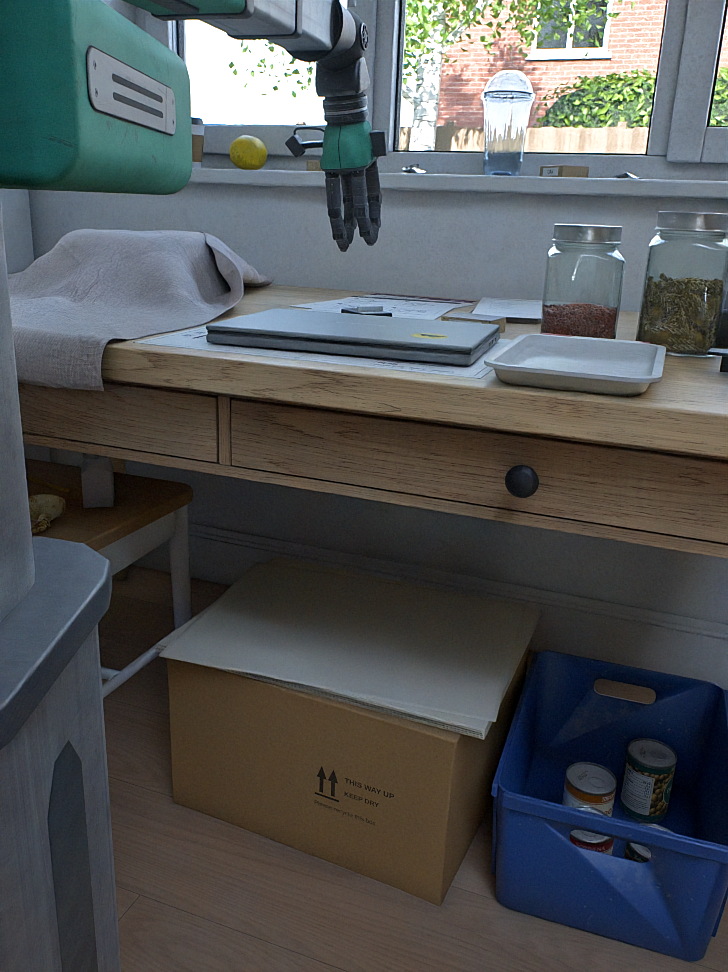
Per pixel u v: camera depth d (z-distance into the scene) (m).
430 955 1.083
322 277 1.804
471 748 1.161
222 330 0.989
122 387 1.024
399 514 1.897
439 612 1.378
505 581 1.848
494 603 1.419
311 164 1.739
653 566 1.718
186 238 1.424
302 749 1.188
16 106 0.358
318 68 1.080
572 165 1.684
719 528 0.812
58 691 0.329
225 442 0.994
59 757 0.333
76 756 0.352
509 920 1.142
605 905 1.098
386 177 1.658
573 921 1.126
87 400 1.049
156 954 1.069
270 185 1.759
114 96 0.399
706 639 1.702
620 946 1.108
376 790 1.150
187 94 0.540
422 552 1.902
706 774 1.337
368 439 0.923
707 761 1.353
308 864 1.225
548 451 0.853
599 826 1.051
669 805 1.373
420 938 1.108
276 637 1.277
